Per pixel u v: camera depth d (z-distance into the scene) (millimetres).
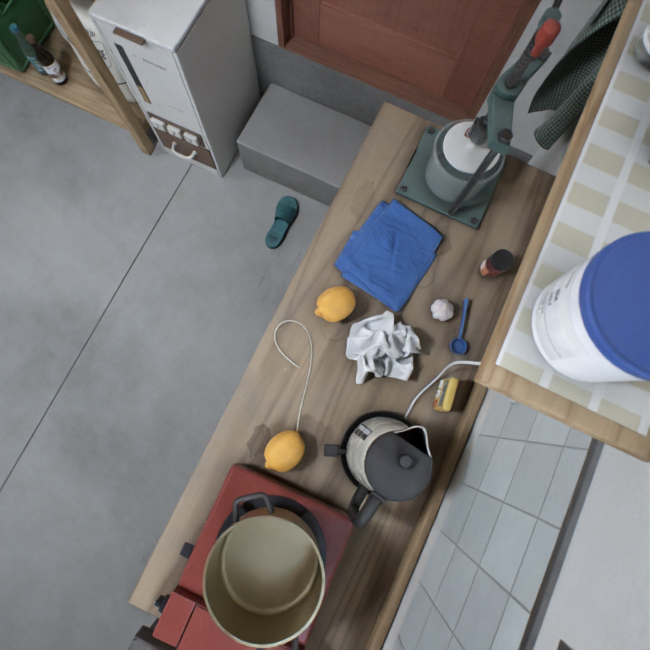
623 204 456
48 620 1598
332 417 962
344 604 893
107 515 1668
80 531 1656
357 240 1027
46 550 1642
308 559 815
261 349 987
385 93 1573
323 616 888
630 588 384
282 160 1732
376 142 1087
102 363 1774
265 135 1752
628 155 466
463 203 1049
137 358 1780
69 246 1864
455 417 966
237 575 808
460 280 1024
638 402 418
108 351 1783
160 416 1739
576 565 458
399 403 970
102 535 1654
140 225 1886
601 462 494
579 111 1073
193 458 1711
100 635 1591
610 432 413
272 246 1843
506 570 562
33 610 1603
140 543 1651
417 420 963
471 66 1390
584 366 374
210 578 744
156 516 1670
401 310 1009
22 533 1651
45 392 1749
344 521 861
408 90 1568
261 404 965
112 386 1758
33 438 1716
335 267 1025
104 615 1604
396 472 725
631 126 473
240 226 1891
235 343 1797
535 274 440
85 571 1630
